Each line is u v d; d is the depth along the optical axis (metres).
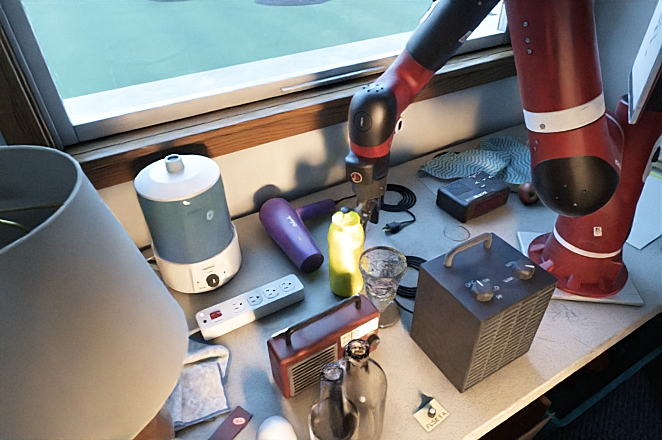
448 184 1.187
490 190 1.159
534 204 1.215
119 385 0.390
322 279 1.003
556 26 0.565
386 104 0.807
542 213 1.182
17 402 0.333
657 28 0.701
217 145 1.054
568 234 0.922
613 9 1.451
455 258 0.752
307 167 1.248
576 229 0.903
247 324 0.905
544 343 0.855
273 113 1.055
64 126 0.917
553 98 0.609
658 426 1.463
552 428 1.274
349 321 0.762
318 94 1.142
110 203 1.011
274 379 0.792
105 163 0.912
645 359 1.347
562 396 1.551
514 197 1.243
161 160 0.920
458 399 0.767
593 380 1.598
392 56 1.247
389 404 0.762
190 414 0.740
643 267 1.014
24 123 0.824
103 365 0.373
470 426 0.729
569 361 0.823
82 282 0.349
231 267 0.986
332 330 0.748
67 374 0.350
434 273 0.724
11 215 0.472
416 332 0.831
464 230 1.132
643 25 1.391
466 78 1.359
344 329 0.752
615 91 1.533
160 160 0.926
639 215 1.164
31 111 0.821
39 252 0.317
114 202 1.014
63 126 0.916
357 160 0.862
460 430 0.724
